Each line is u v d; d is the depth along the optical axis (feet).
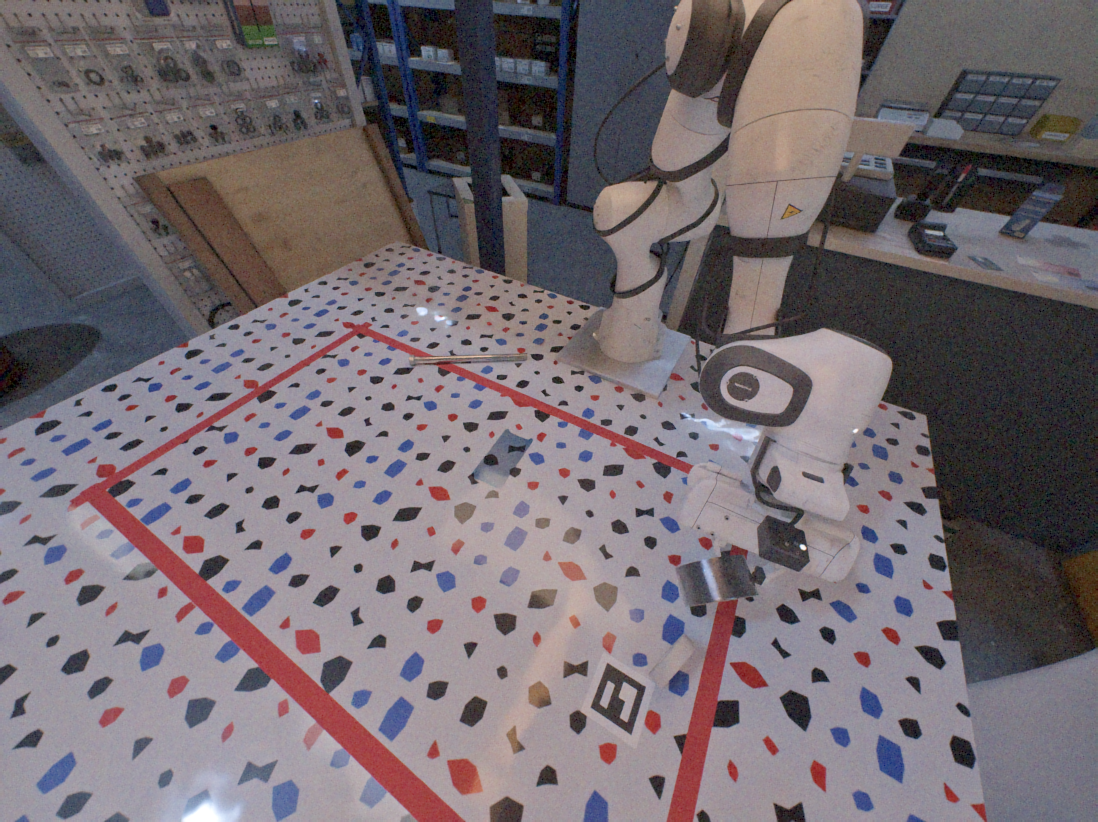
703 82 1.449
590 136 10.837
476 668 1.762
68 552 2.051
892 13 8.020
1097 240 4.225
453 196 8.739
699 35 1.358
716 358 1.459
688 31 1.379
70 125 3.343
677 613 1.951
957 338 4.094
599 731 1.628
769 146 1.228
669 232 2.498
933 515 2.388
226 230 4.261
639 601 1.983
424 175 14.072
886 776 1.569
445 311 3.703
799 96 1.169
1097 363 3.702
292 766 1.524
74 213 7.300
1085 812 2.206
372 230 5.760
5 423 5.779
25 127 3.320
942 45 8.218
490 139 4.309
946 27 8.060
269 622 1.859
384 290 3.918
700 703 1.704
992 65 8.079
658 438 2.725
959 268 3.693
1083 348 3.683
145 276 4.269
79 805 1.439
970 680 3.999
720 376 1.427
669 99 1.931
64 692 1.658
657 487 2.450
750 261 1.603
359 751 1.559
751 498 1.551
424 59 11.895
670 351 3.332
